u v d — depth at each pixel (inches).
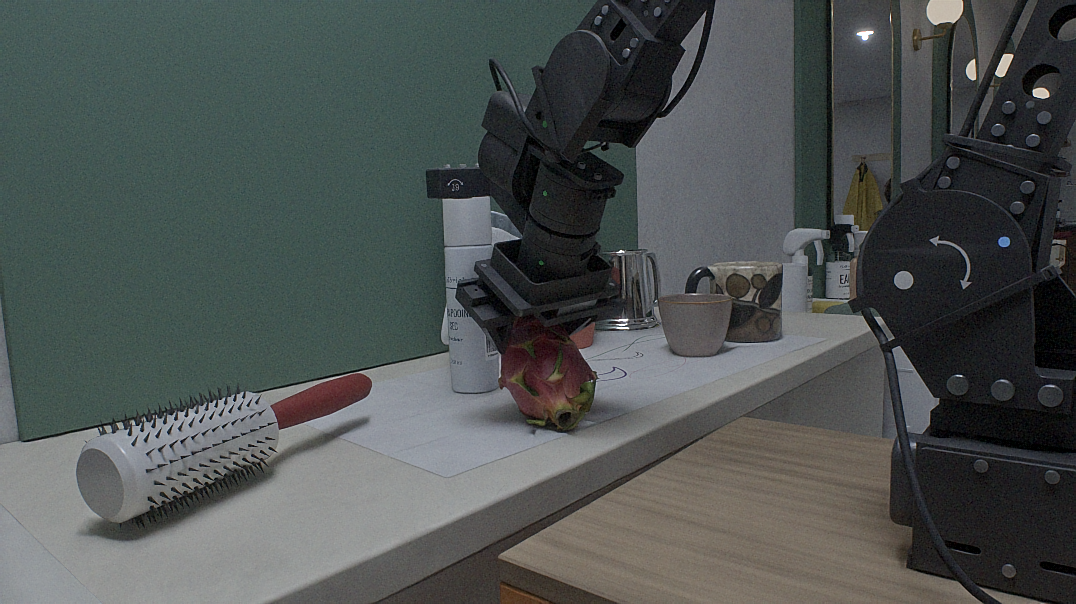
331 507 17.14
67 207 23.83
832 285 73.23
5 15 22.08
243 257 28.70
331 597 13.93
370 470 19.68
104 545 15.29
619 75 18.10
